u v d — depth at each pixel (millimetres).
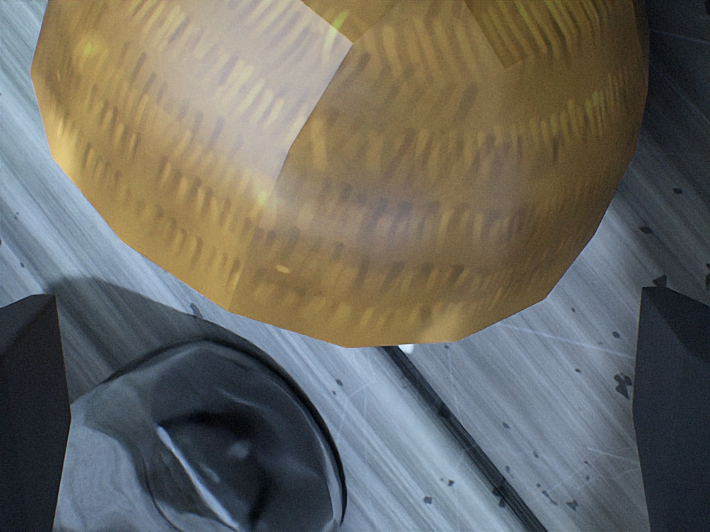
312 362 232
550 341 202
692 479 97
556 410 207
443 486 227
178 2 138
